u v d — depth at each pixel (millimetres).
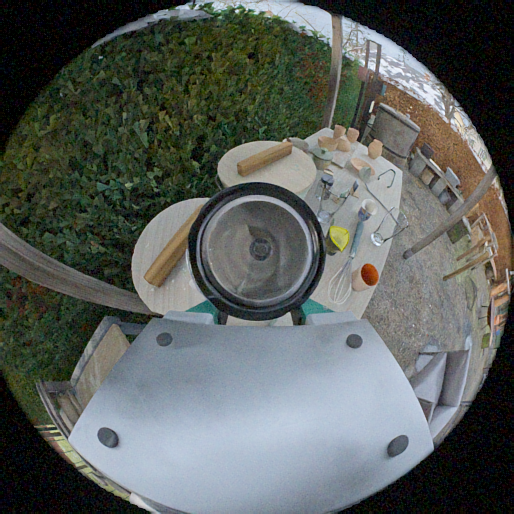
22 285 202
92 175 318
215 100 440
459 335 661
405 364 843
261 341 50
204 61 256
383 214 582
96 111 184
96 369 387
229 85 416
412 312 1018
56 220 283
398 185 652
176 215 345
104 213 453
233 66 347
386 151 1095
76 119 148
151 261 309
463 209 353
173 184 644
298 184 348
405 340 938
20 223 172
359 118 2158
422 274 1127
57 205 264
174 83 276
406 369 818
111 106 199
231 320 491
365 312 1114
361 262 515
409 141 789
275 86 525
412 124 581
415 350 865
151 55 126
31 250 151
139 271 303
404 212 1429
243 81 425
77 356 550
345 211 599
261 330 55
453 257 1087
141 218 670
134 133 358
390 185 651
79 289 315
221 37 161
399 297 1101
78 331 565
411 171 1694
